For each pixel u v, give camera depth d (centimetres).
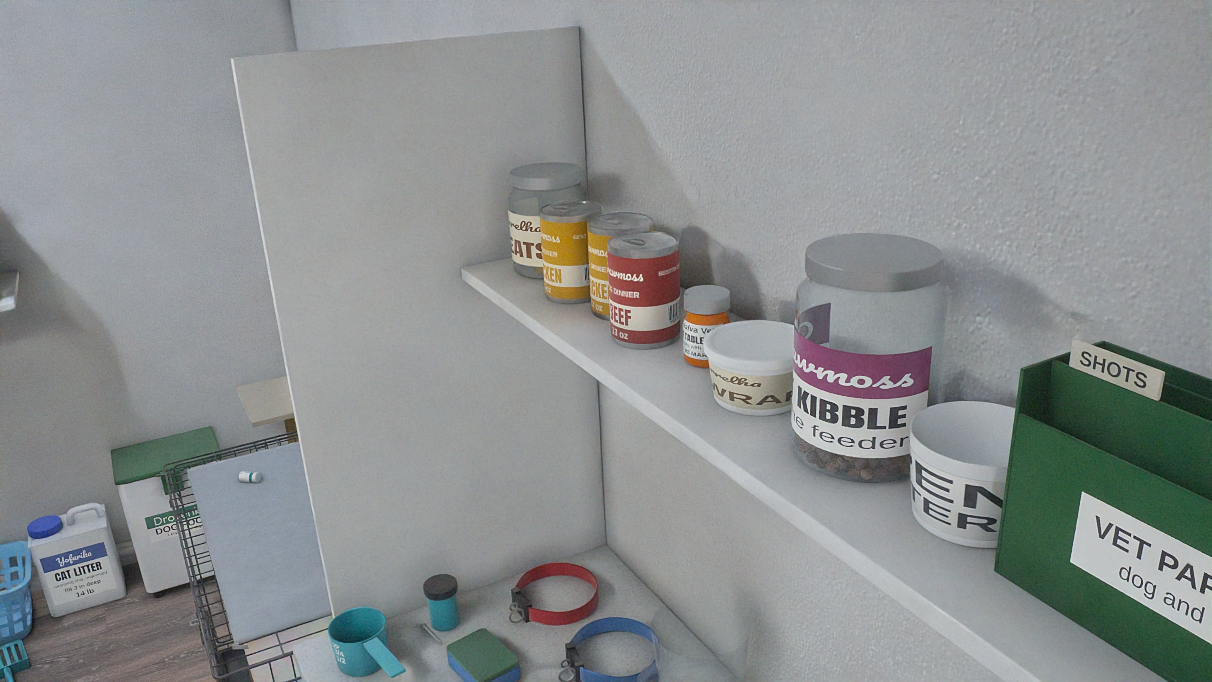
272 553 208.6
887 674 101.2
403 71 120.8
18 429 289.6
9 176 267.9
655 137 119.2
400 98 121.7
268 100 114.2
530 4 142.3
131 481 283.5
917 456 68.2
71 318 287.3
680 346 103.5
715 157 108.7
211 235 299.4
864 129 86.9
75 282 284.8
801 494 75.1
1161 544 53.0
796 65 93.1
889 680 101.1
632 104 122.4
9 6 255.3
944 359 84.4
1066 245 70.8
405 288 130.0
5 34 256.9
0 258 273.2
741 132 103.4
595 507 157.4
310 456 131.0
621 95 124.4
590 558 157.5
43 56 262.8
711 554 129.9
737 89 102.3
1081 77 66.7
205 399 314.4
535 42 127.8
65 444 297.6
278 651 267.2
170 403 309.3
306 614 187.6
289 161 117.6
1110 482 55.2
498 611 145.8
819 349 73.7
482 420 142.2
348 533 137.4
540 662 134.9
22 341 282.7
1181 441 53.4
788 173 97.9
